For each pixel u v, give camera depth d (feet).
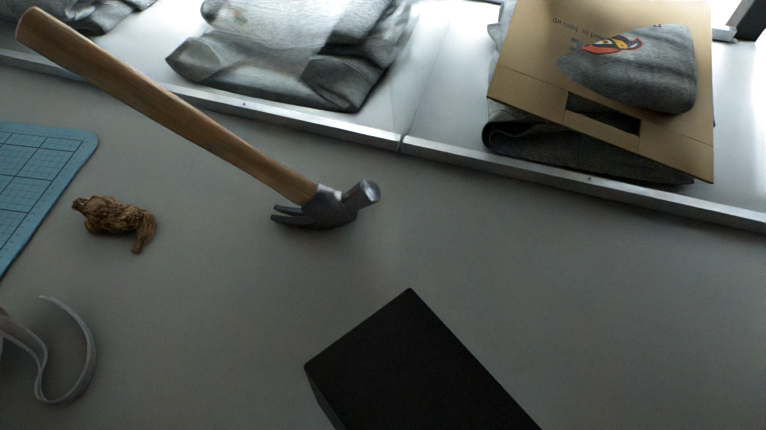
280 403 1.336
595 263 1.646
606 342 1.467
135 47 2.390
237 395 1.347
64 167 1.860
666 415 1.336
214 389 1.356
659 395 1.370
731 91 2.263
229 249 1.652
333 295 1.549
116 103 2.120
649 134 1.872
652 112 1.934
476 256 1.654
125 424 1.293
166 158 1.916
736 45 2.510
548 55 1.995
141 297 1.531
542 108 1.845
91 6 2.439
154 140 1.979
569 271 1.624
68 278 1.569
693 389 1.382
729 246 1.701
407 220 1.746
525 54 1.975
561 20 2.119
